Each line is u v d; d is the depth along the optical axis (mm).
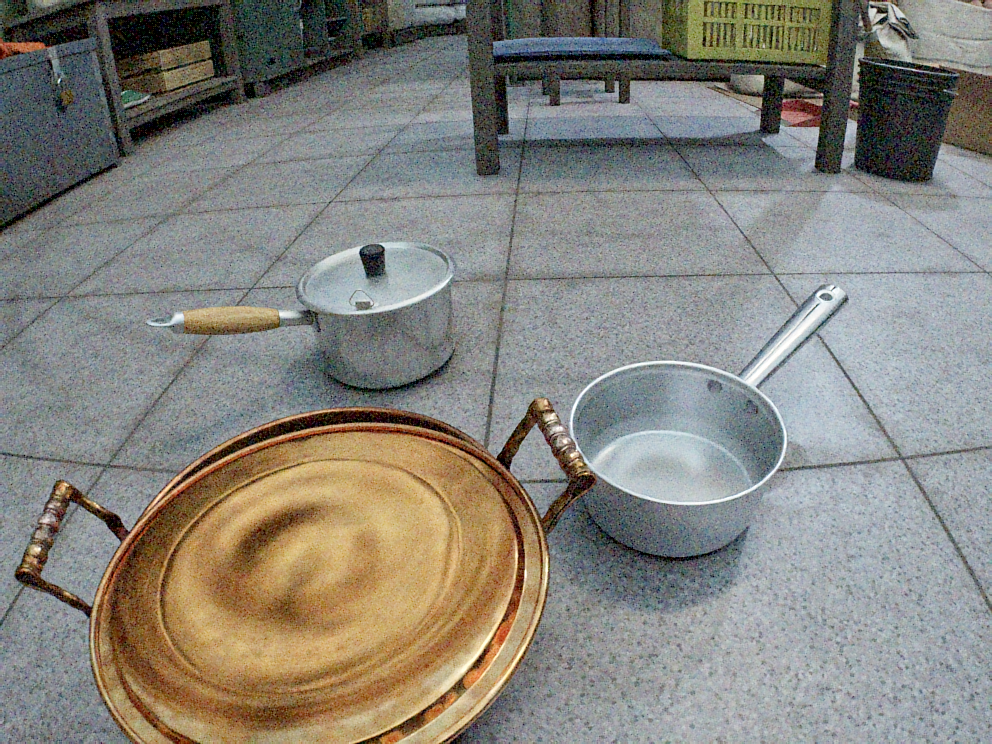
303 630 246
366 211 1153
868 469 499
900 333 698
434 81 2870
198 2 2306
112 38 2280
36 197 1375
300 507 322
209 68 2567
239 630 243
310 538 295
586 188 1226
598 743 310
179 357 701
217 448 379
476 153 1311
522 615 262
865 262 885
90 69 1559
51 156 1426
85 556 419
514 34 2494
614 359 675
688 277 852
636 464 518
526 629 252
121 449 544
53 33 1829
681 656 360
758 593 399
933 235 984
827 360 655
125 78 2418
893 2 2781
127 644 228
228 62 2670
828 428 553
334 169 1454
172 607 251
